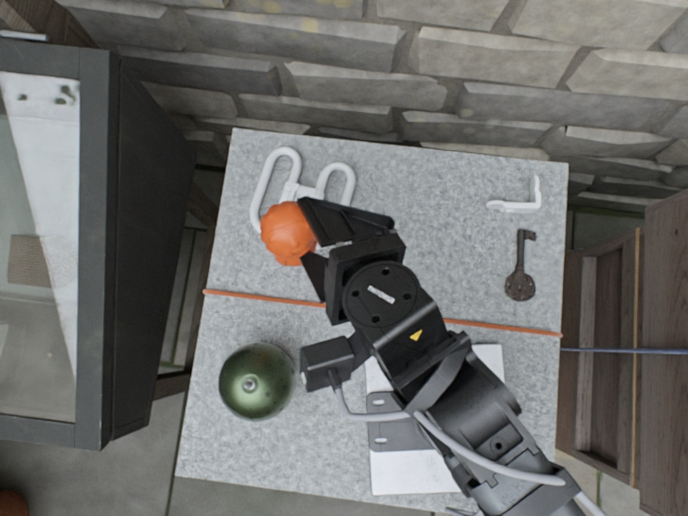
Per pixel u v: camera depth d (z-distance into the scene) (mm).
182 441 656
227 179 715
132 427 825
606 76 866
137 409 836
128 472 1476
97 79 628
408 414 368
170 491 1468
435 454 628
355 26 831
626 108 982
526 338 667
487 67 889
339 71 973
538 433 647
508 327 664
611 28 736
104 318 688
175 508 1455
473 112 1040
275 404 582
